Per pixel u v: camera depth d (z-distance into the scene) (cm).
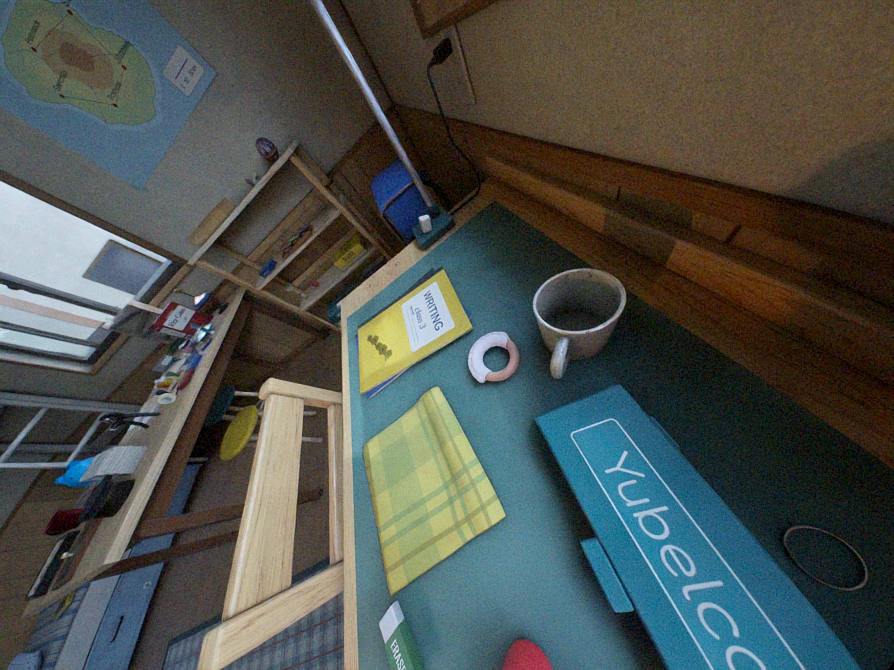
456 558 22.6
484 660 18.6
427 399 30.9
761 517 15.0
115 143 98.2
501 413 26.6
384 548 25.9
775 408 16.7
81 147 96.1
